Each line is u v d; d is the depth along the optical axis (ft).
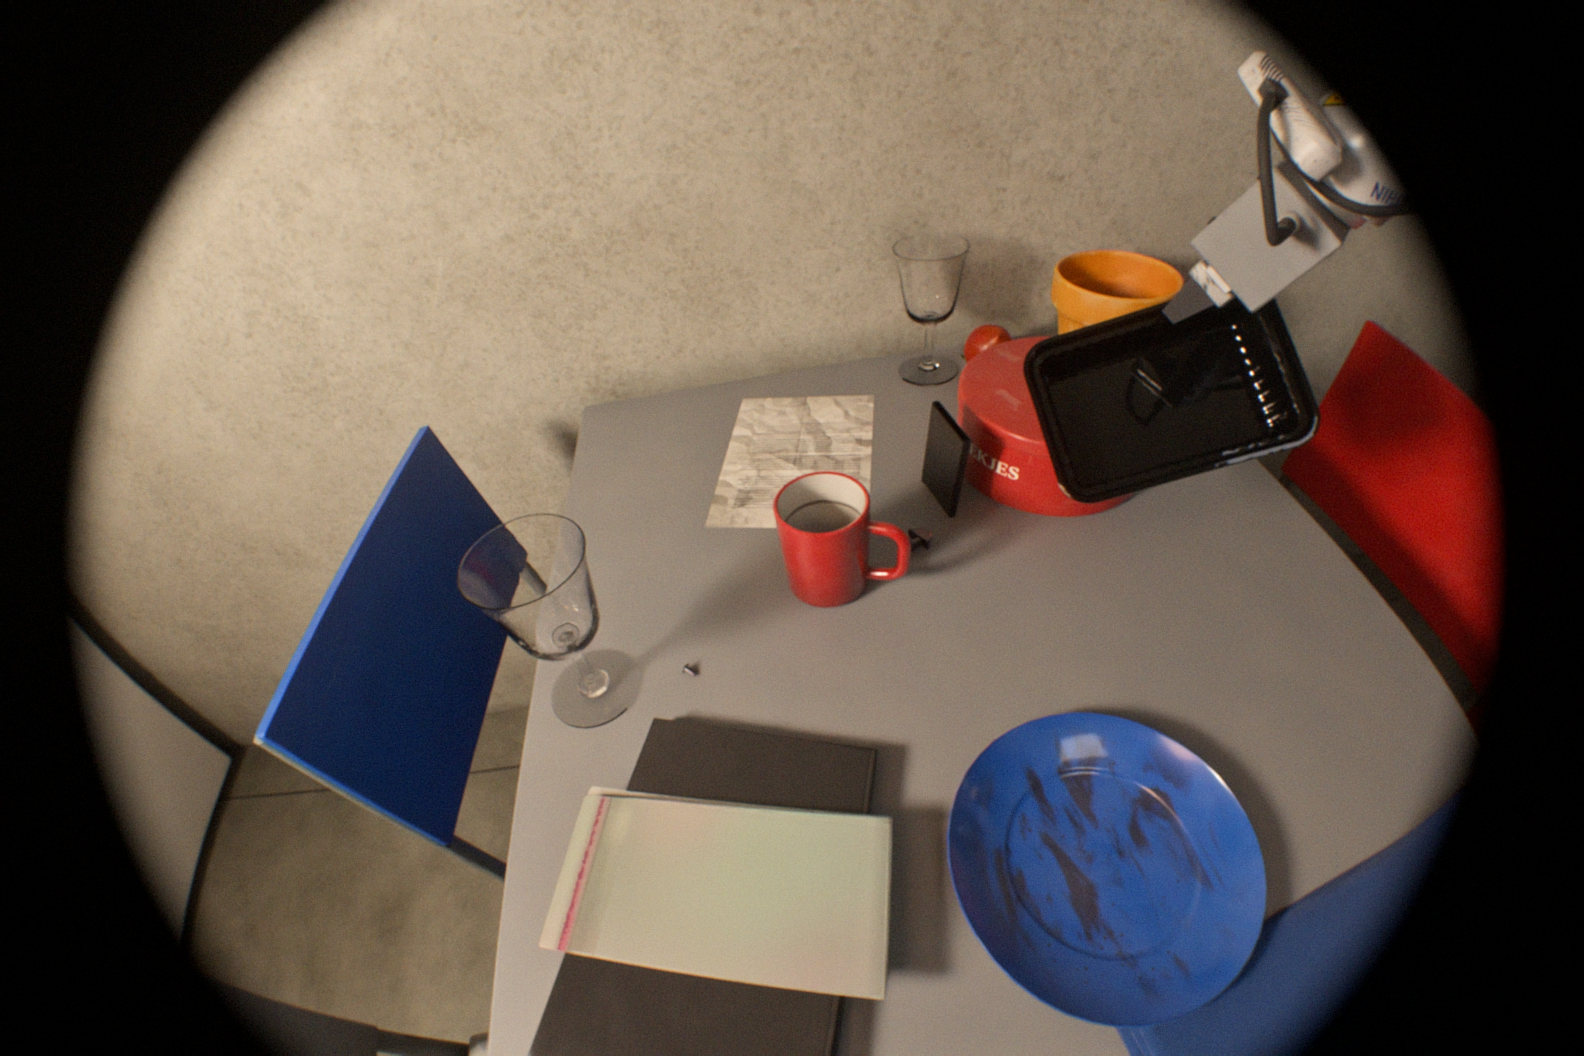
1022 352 2.112
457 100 1.901
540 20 1.775
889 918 1.180
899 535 1.621
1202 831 1.233
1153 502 1.954
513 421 2.827
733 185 2.240
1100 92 2.110
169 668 3.728
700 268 2.448
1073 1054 1.022
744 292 2.542
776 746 1.464
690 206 2.275
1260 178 0.815
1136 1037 1.011
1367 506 2.264
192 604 3.347
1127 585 1.742
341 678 1.661
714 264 2.444
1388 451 2.140
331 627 1.665
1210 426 1.357
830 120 2.116
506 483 3.069
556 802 1.487
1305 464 2.542
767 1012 1.090
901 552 1.655
